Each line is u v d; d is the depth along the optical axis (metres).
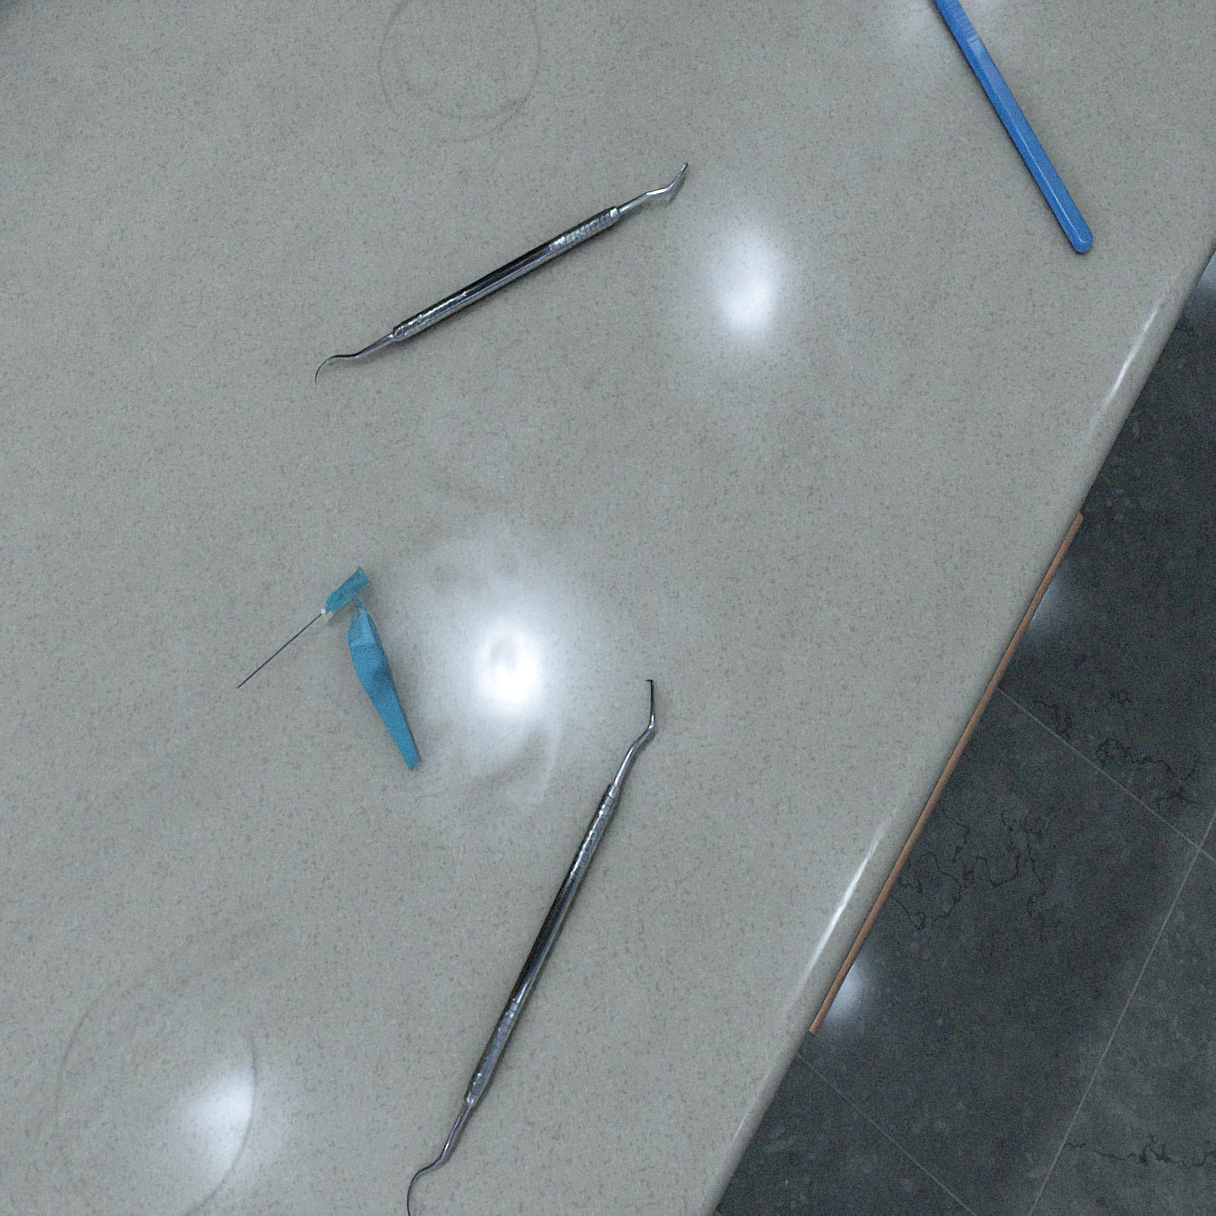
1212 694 1.296
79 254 0.440
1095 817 1.268
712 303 0.422
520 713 0.386
